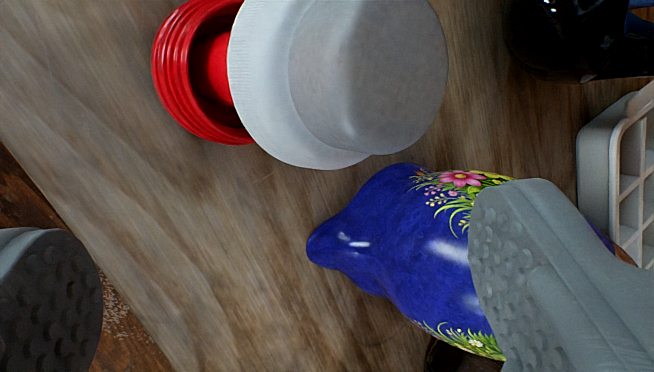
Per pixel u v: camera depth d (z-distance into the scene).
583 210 0.450
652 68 0.320
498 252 0.078
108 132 0.184
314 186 0.253
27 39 0.164
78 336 0.078
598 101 0.436
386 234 0.245
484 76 0.325
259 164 0.228
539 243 0.064
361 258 0.255
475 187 0.226
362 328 0.302
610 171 0.400
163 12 0.188
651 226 0.522
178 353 0.224
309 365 0.280
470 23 0.304
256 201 0.232
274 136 0.124
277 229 0.244
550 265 0.061
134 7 0.181
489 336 0.208
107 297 0.969
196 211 0.213
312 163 0.132
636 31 0.320
